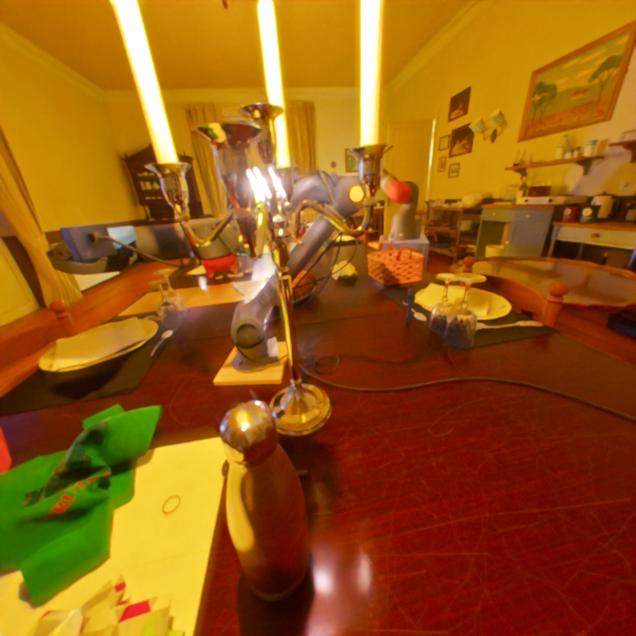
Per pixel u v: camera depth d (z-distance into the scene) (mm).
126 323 792
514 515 290
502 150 3219
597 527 275
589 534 270
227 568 265
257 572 211
